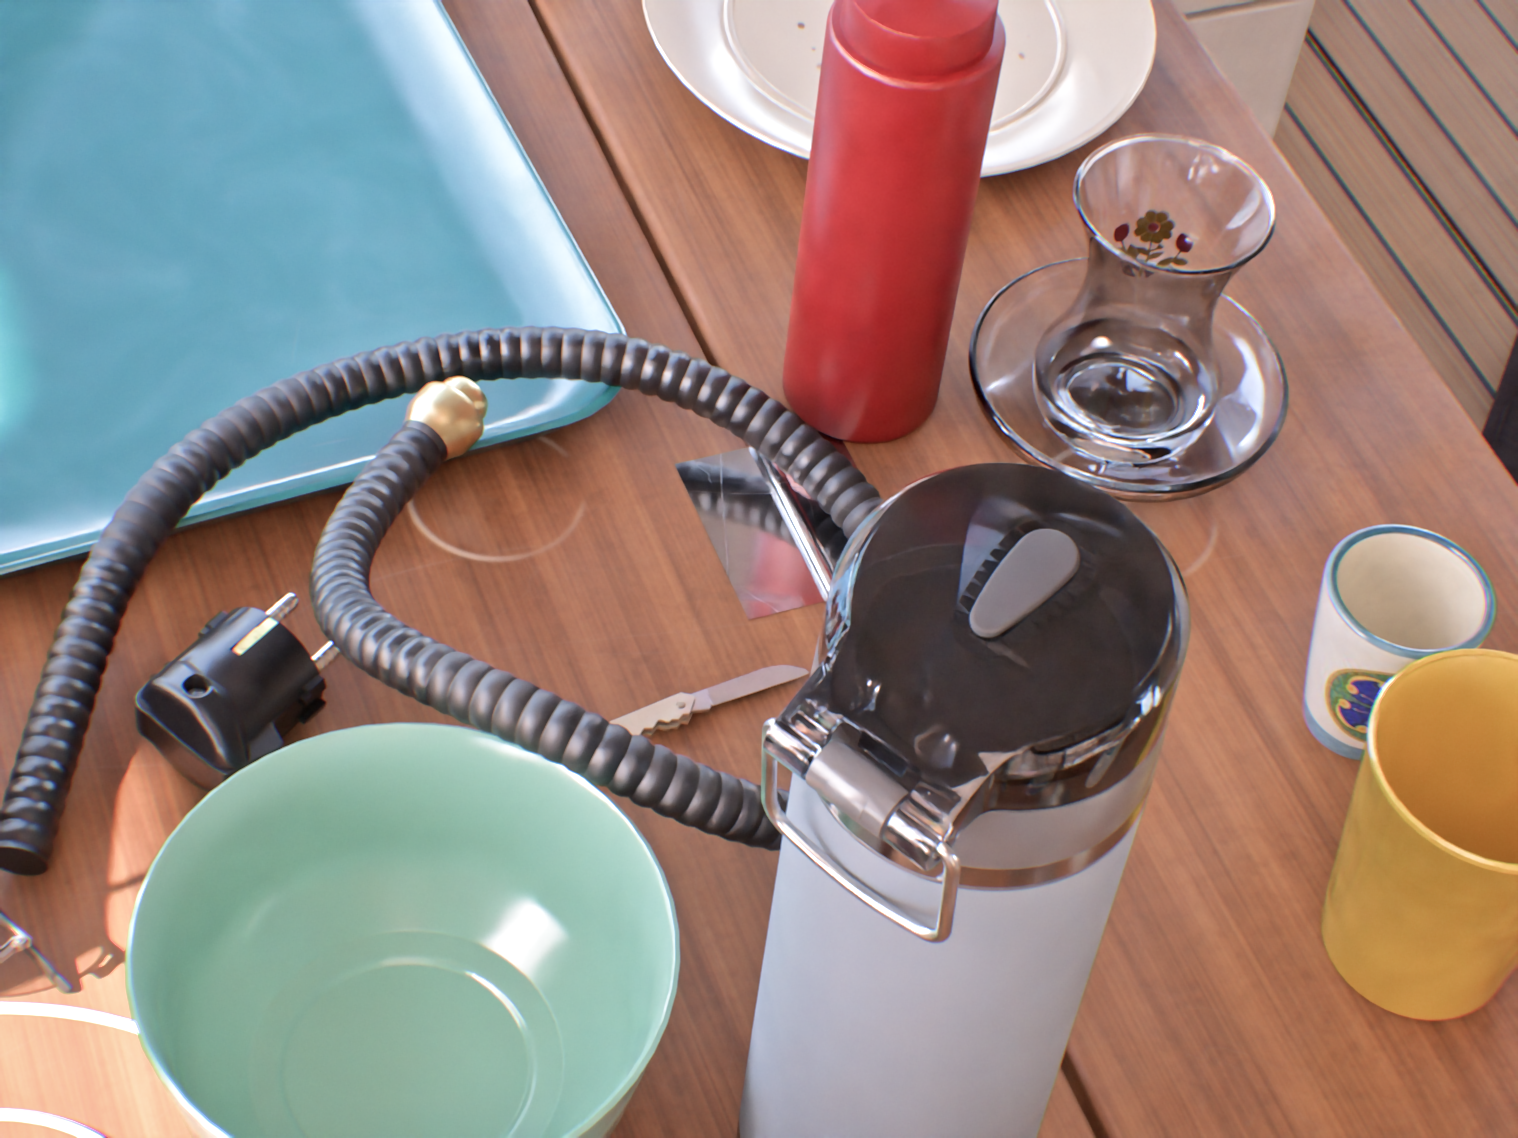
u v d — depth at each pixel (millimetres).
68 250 984
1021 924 625
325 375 913
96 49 1051
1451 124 2253
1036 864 607
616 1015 790
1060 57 1095
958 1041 662
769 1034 711
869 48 842
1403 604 893
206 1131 705
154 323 965
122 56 1050
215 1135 701
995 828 596
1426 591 885
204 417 940
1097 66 1087
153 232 993
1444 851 765
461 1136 779
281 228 1000
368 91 1050
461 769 795
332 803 796
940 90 843
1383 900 801
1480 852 856
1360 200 2184
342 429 942
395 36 1069
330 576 830
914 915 624
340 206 1010
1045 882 614
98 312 966
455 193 1020
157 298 973
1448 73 2293
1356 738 886
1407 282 2130
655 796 773
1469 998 828
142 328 963
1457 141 2240
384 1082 788
